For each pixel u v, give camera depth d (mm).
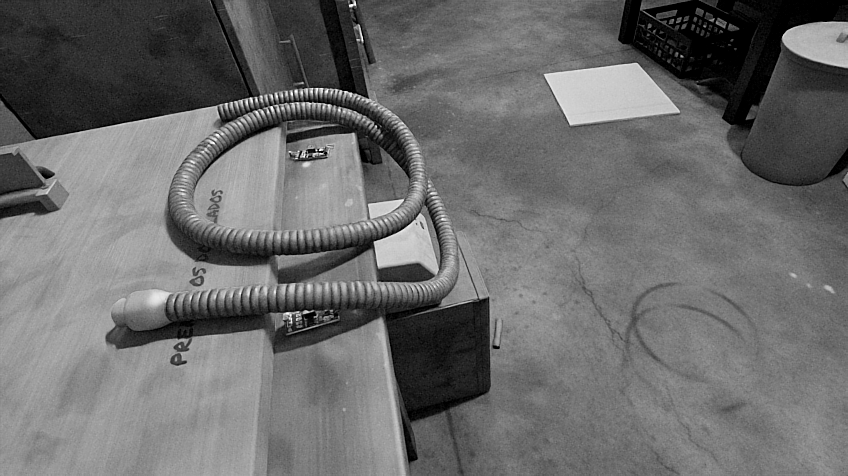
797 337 1076
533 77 2130
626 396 1019
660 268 1262
